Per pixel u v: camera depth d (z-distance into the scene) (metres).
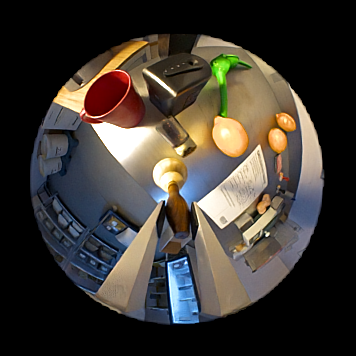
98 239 1.463
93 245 1.131
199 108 0.163
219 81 0.116
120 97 0.116
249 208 0.304
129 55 0.084
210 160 0.209
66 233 0.842
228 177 0.231
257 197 0.290
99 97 0.076
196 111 0.165
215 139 0.160
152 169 0.200
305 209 0.184
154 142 0.180
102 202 1.124
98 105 0.085
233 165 0.222
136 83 0.121
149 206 1.233
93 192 1.047
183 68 0.058
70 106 0.108
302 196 0.212
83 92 0.106
